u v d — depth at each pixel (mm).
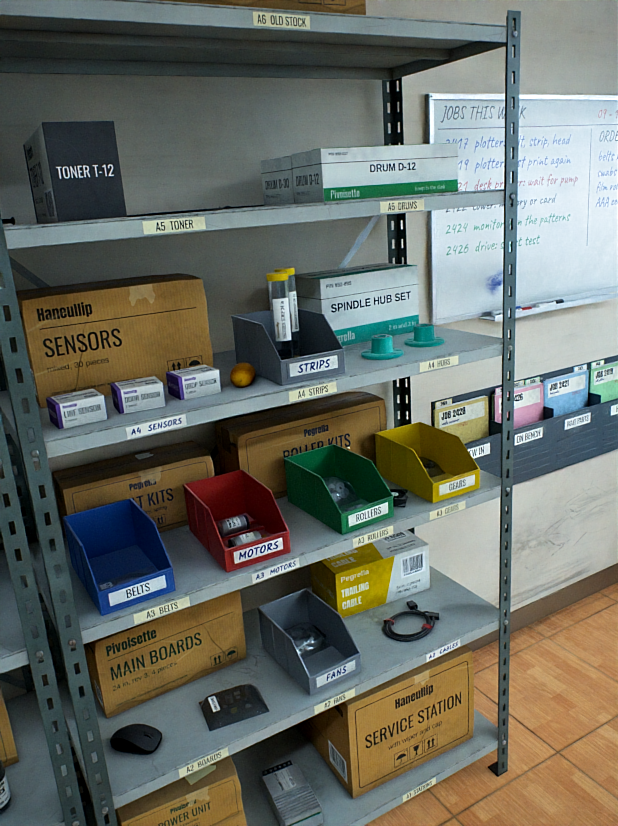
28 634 1202
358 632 1819
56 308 1311
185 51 1434
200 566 1439
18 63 1381
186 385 1322
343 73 1735
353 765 1760
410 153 1425
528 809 1875
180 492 1603
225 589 1387
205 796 1565
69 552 1541
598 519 2740
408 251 2000
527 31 2039
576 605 2756
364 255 1928
